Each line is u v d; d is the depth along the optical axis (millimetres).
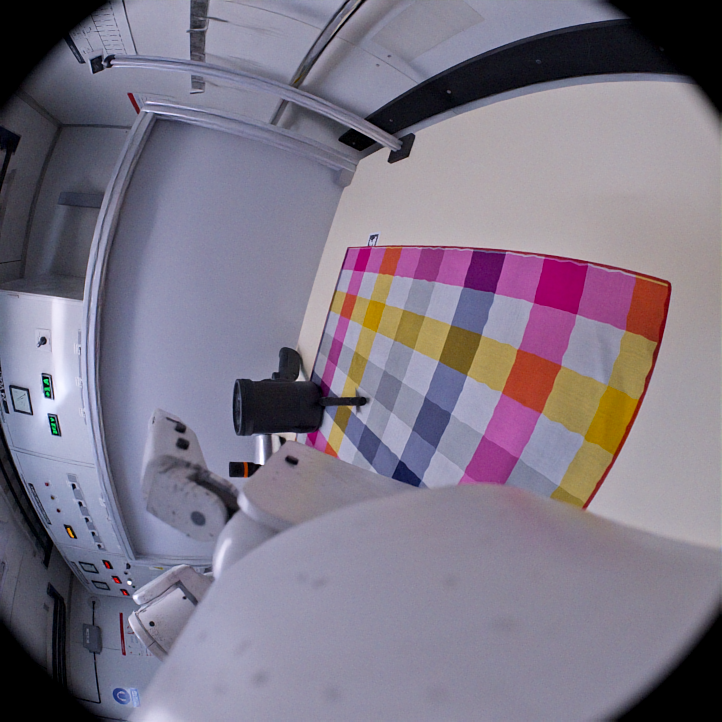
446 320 320
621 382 148
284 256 648
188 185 466
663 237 109
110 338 490
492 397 255
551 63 185
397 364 387
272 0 170
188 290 561
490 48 227
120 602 910
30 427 511
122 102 432
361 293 494
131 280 478
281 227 616
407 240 400
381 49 316
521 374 230
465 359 290
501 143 249
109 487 542
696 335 92
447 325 318
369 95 503
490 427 251
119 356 515
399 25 233
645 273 129
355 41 300
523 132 219
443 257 332
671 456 100
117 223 410
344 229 601
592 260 172
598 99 120
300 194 604
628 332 145
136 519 648
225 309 623
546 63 192
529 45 171
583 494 158
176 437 69
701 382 86
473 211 293
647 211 118
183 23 176
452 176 325
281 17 224
